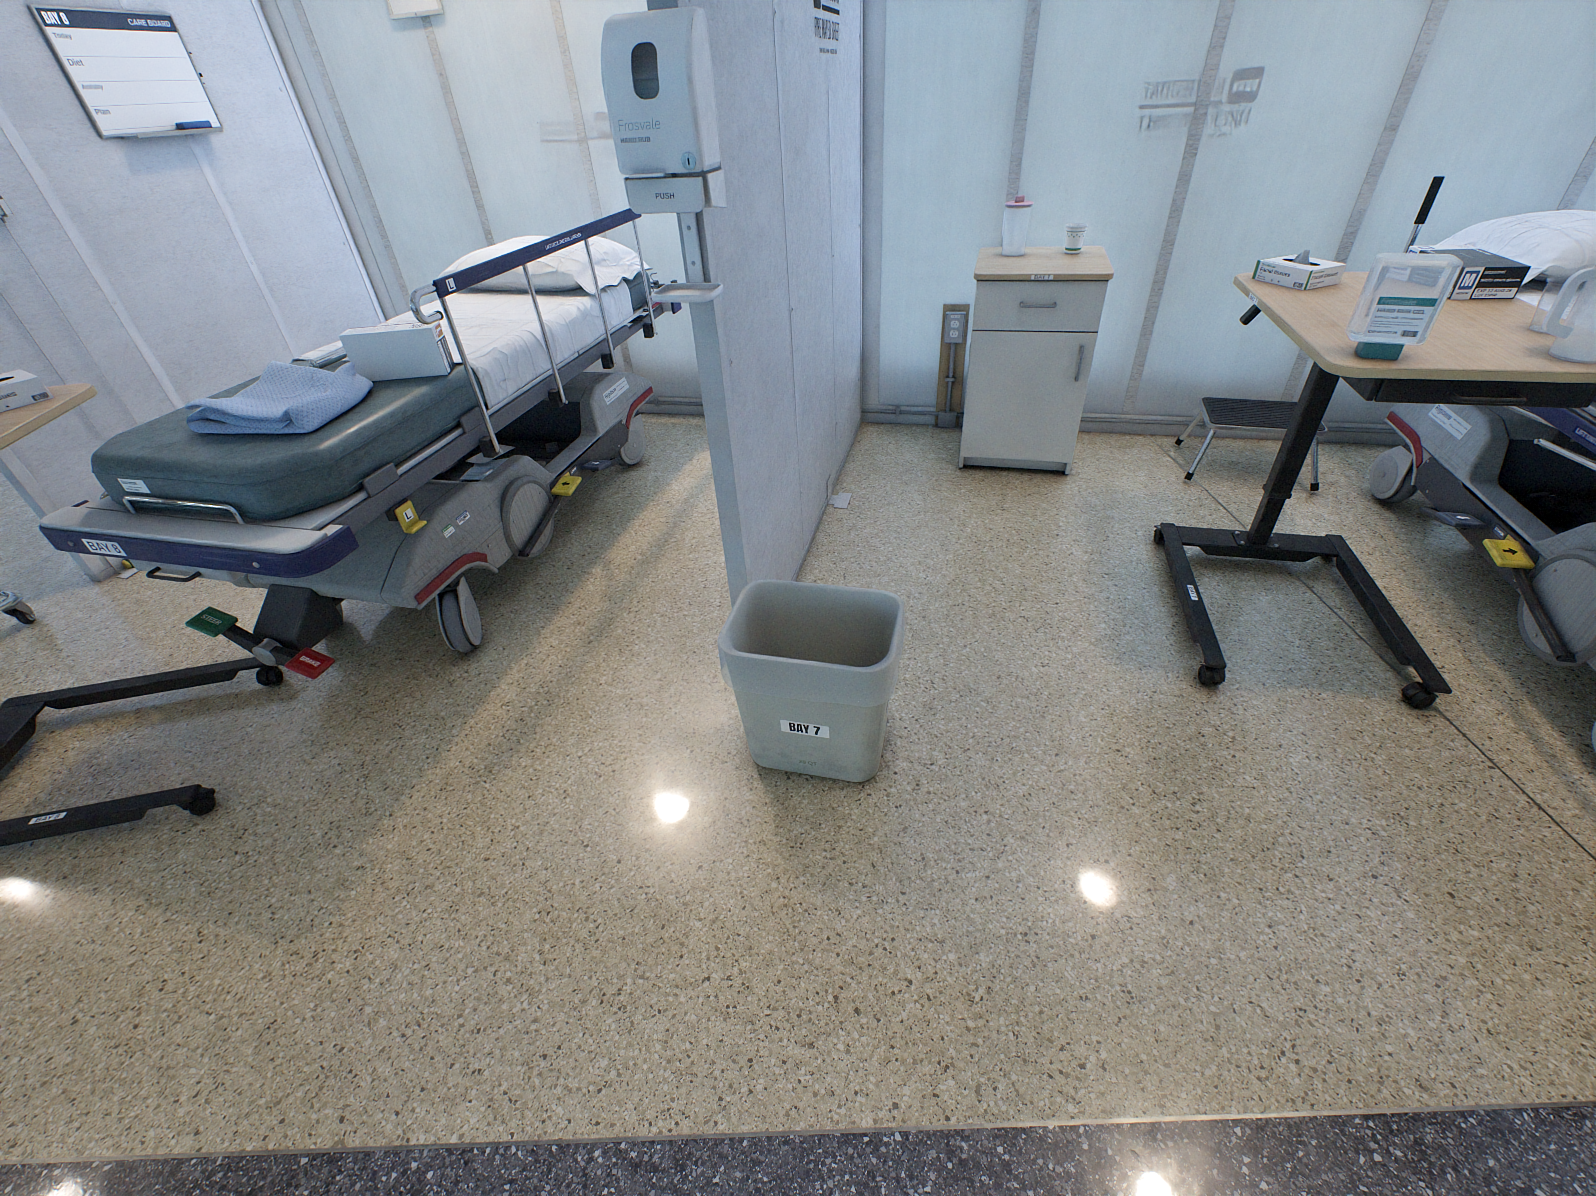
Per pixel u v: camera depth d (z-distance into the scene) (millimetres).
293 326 3123
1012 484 2702
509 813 1589
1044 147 2490
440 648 2091
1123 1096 1086
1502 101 2140
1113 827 1467
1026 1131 1057
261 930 1394
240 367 2919
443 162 3050
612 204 2979
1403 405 2340
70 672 2103
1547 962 1205
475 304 2508
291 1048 1214
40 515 2360
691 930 1342
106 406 2482
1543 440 1643
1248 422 2499
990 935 1300
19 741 1799
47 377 2316
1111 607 2058
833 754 1548
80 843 1592
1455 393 1270
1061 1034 1160
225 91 2755
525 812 1588
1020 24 2309
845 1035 1178
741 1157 1052
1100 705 1748
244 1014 1265
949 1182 1014
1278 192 2404
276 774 1725
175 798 1585
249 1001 1283
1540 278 1896
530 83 2779
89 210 2378
